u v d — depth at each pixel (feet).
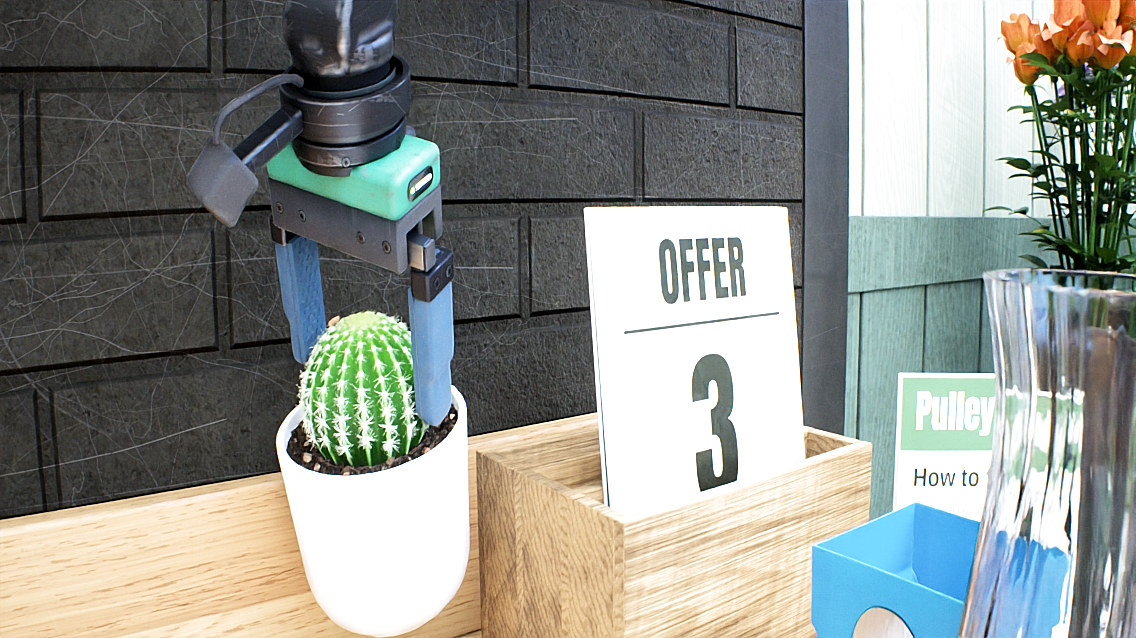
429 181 1.164
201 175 0.976
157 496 1.381
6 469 1.265
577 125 1.945
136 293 1.388
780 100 2.369
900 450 1.350
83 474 1.349
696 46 2.155
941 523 1.211
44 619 1.236
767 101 2.336
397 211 1.112
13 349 1.262
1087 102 2.455
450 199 1.761
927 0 2.846
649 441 1.364
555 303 1.947
